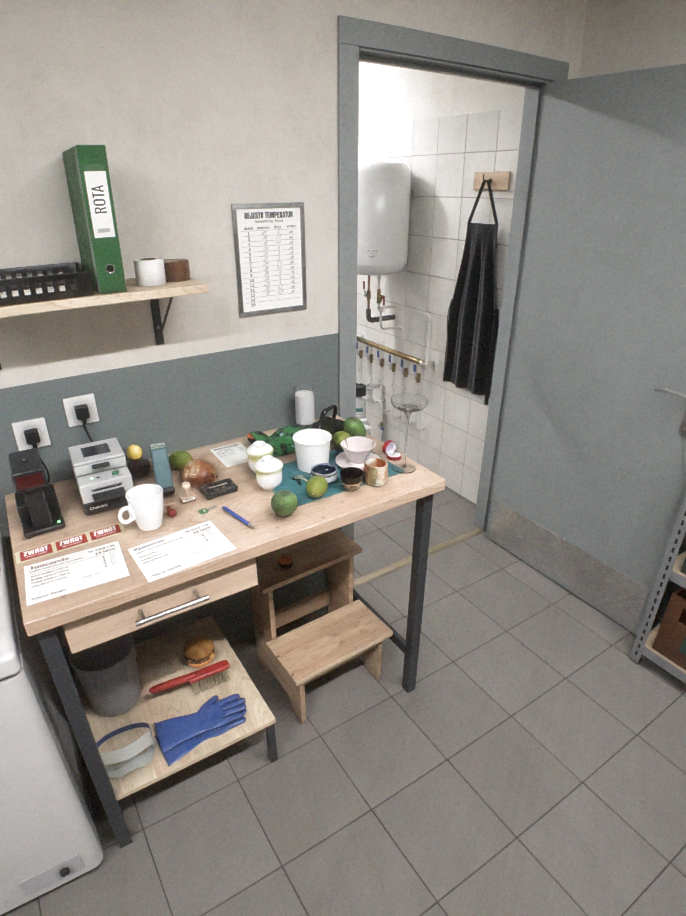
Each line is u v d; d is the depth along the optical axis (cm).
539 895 136.7
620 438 205.4
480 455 302.2
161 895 137.0
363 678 203.6
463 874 142.1
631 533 211.1
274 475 147.3
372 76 297.5
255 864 144.7
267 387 181.2
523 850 147.3
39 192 125.9
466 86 246.3
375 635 189.6
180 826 153.7
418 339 322.4
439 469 336.2
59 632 113.8
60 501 145.2
